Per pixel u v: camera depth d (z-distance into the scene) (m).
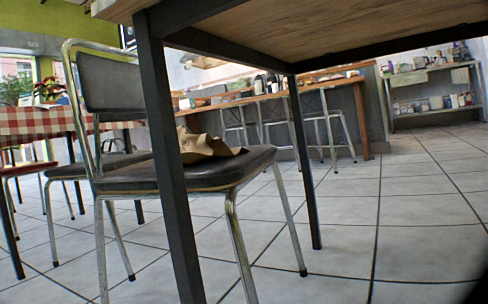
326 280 0.759
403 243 0.869
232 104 2.876
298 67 0.946
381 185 1.562
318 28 0.587
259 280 0.823
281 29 0.561
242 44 0.631
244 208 1.571
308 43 0.709
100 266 0.615
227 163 0.527
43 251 1.264
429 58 3.694
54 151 5.545
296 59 0.900
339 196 1.510
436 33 0.712
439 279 0.628
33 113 1.091
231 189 0.495
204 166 0.531
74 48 6.246
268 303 0.701
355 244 0.939
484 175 1.312
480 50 3.062
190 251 0.378
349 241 0.971
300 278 0.796
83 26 6.514
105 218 1.757
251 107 3.185
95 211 0.609
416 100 3.865
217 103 3.050
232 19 0.467
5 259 1.175
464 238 0.785
